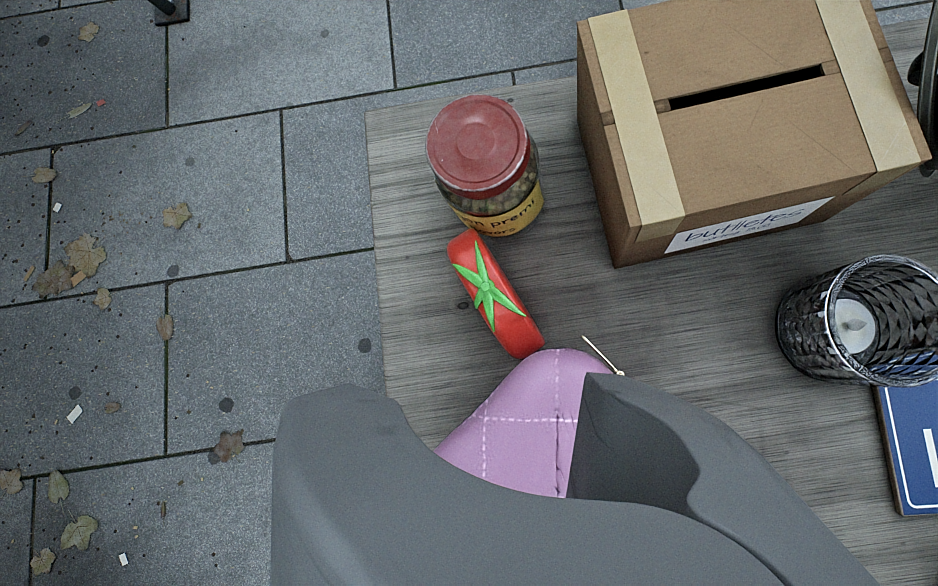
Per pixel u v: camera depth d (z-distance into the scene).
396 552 0.069
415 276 0.406
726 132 0.285
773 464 0.365
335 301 1.189
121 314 1.210
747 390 0.376
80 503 1.132
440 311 0.399
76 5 1.385
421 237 0.412
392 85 1.287
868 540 0.353
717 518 0.085
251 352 1.176
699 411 0.128
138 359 1.187
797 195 0.291
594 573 0.070
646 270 0.397
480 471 0.255
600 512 0.083
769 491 0.094
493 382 0.387
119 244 1.245
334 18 1.334
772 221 0.347
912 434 0.357
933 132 0.295
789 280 0.390
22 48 1.366
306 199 1.241
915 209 0.395
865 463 0.362
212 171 1.269
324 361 1.163
